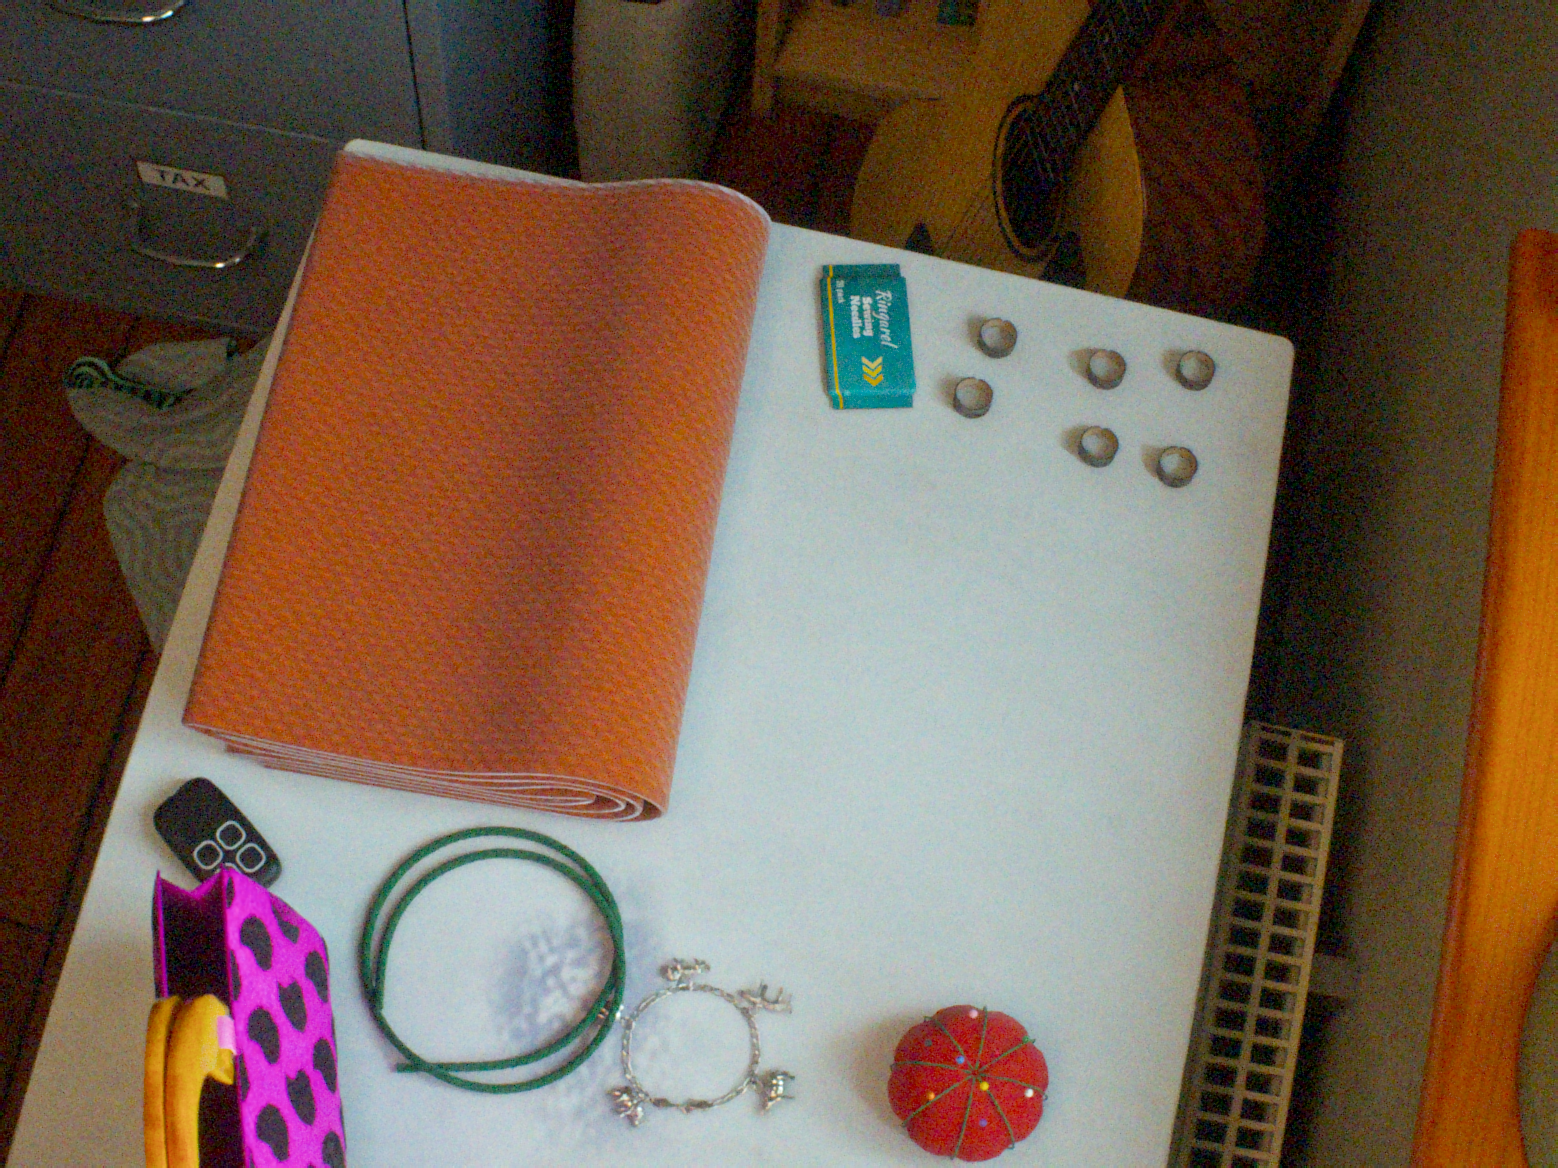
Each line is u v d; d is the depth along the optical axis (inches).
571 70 81.30
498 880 41.95
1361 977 50.47
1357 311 69.63
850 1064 40.96
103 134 68.58
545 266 45.32
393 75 62.70
